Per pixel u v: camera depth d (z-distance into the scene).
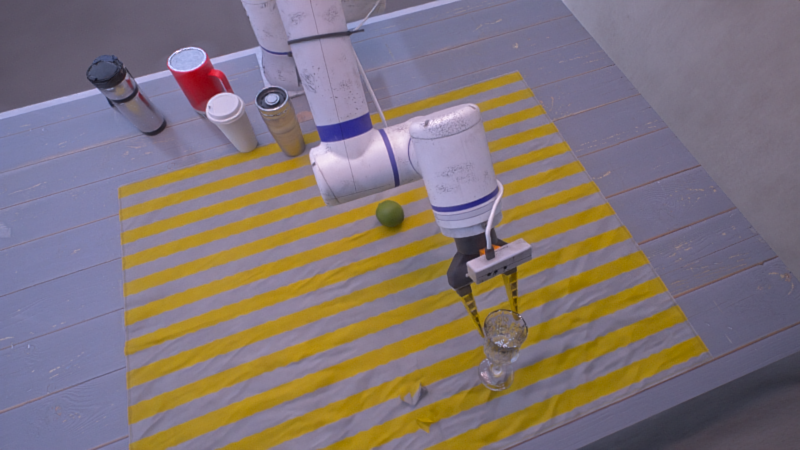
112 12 2.482
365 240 0.923
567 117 1.073
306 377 0.793
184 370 0.804
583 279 0.870
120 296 0.877
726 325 0.820
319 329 0.834
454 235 0.545
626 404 0.759
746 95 1.108
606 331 0.820
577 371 0.786
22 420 0.770
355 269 0.891
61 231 0.952
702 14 1.145
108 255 0.921
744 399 0.912
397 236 0.926
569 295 0.855
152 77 1.178
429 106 1.100
